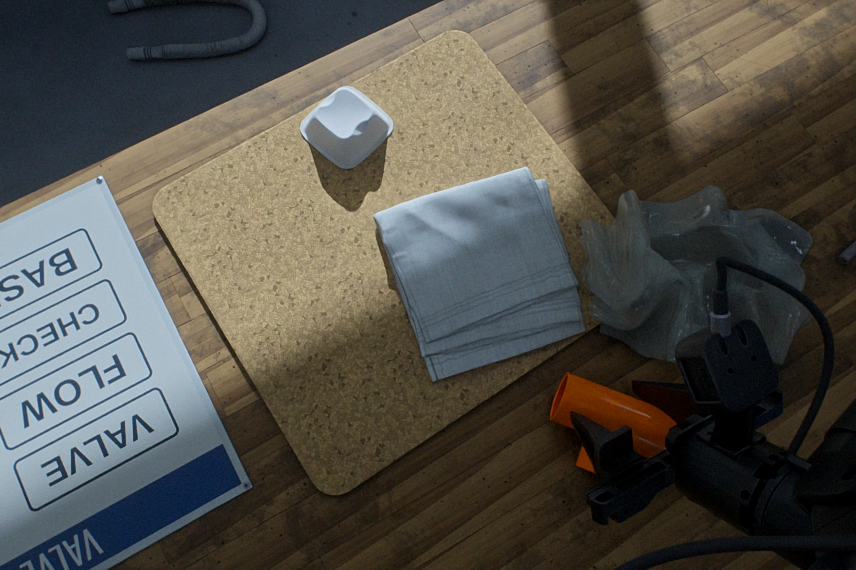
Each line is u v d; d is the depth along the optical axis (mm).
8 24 1666
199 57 1641
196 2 1694
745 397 402
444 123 639
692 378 416
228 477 548
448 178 624
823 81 664
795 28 681
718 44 674
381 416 562
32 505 539
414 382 570
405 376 572
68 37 1659
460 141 634
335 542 538
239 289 590
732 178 633
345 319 584
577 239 609
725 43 675
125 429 557
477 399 567
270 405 563
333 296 590
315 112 613
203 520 540
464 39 666
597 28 677
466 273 589
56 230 604
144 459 551
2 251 598
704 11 685
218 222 607
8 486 543
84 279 592
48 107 1604
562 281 589
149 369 571
